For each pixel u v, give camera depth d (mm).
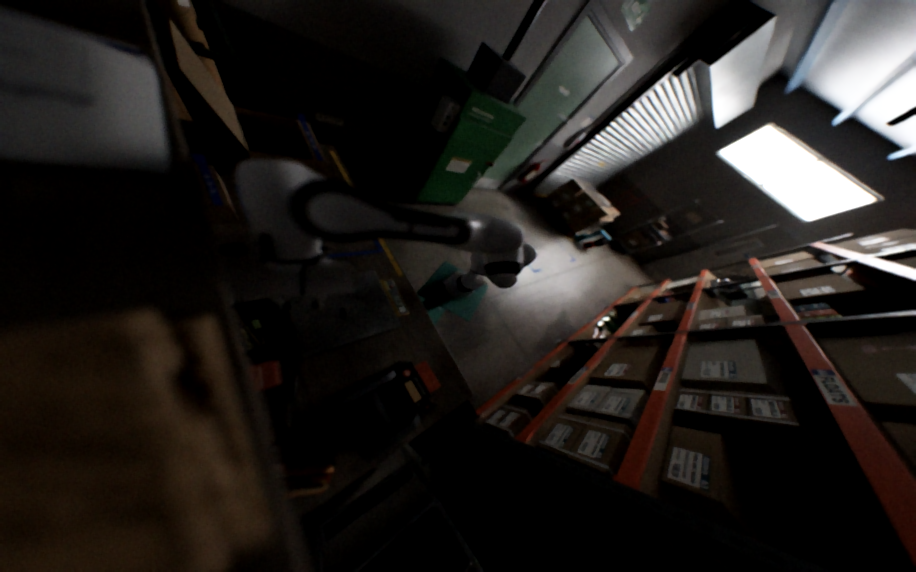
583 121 2795
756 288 3013
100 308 167
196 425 154
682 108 3226
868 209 3122
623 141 3551
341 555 954
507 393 1620
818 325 1111
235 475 154
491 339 1971
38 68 214
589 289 3371
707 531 500
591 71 2123
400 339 747
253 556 141
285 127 915
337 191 240
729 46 2070
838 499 795
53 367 117
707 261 4339
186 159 259
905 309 1624
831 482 846
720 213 4157
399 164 2409
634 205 5093
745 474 714
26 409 109
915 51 1764
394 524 1078
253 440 167
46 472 107
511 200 3803
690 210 4441
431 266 2108
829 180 3305
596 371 1510
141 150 233
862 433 581
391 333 744
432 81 1672
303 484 451
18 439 105
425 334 800
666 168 4520
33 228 173
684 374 1151
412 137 2069
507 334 2093
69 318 158
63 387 116
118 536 115
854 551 675
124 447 123
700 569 605
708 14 1972
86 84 226
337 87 1520
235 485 151
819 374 805
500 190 3813
